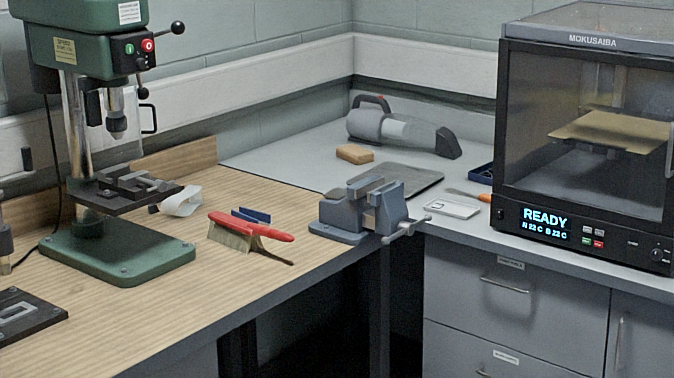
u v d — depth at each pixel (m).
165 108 2.431
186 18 2.492
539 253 2.081
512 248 2.116
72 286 1.937
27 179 2.201
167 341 1.720
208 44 2.575
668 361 1.985
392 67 2.948
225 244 2.123
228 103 2.613
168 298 1.883
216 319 1.798
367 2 3.002
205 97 2.538
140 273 1.933
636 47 1.869
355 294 3.333
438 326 2.364
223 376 2.913
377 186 2.154
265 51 2.764
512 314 2.207
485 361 2.299
